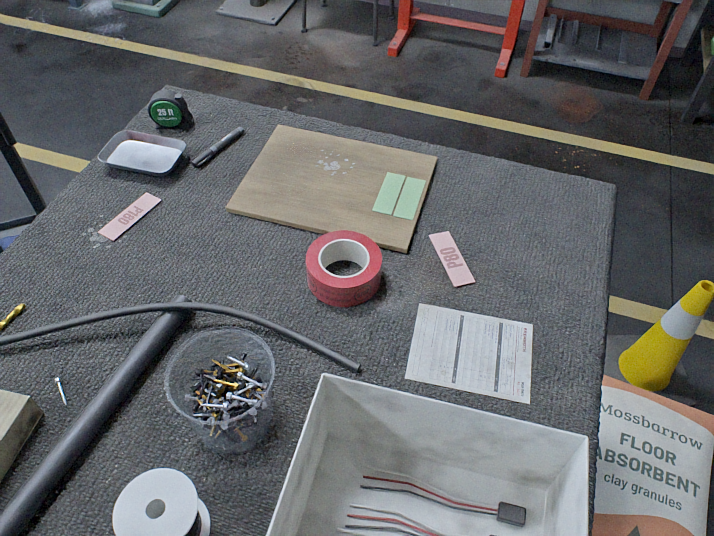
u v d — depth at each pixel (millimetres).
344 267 992
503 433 668
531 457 695
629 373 1873
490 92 2950
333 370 864
